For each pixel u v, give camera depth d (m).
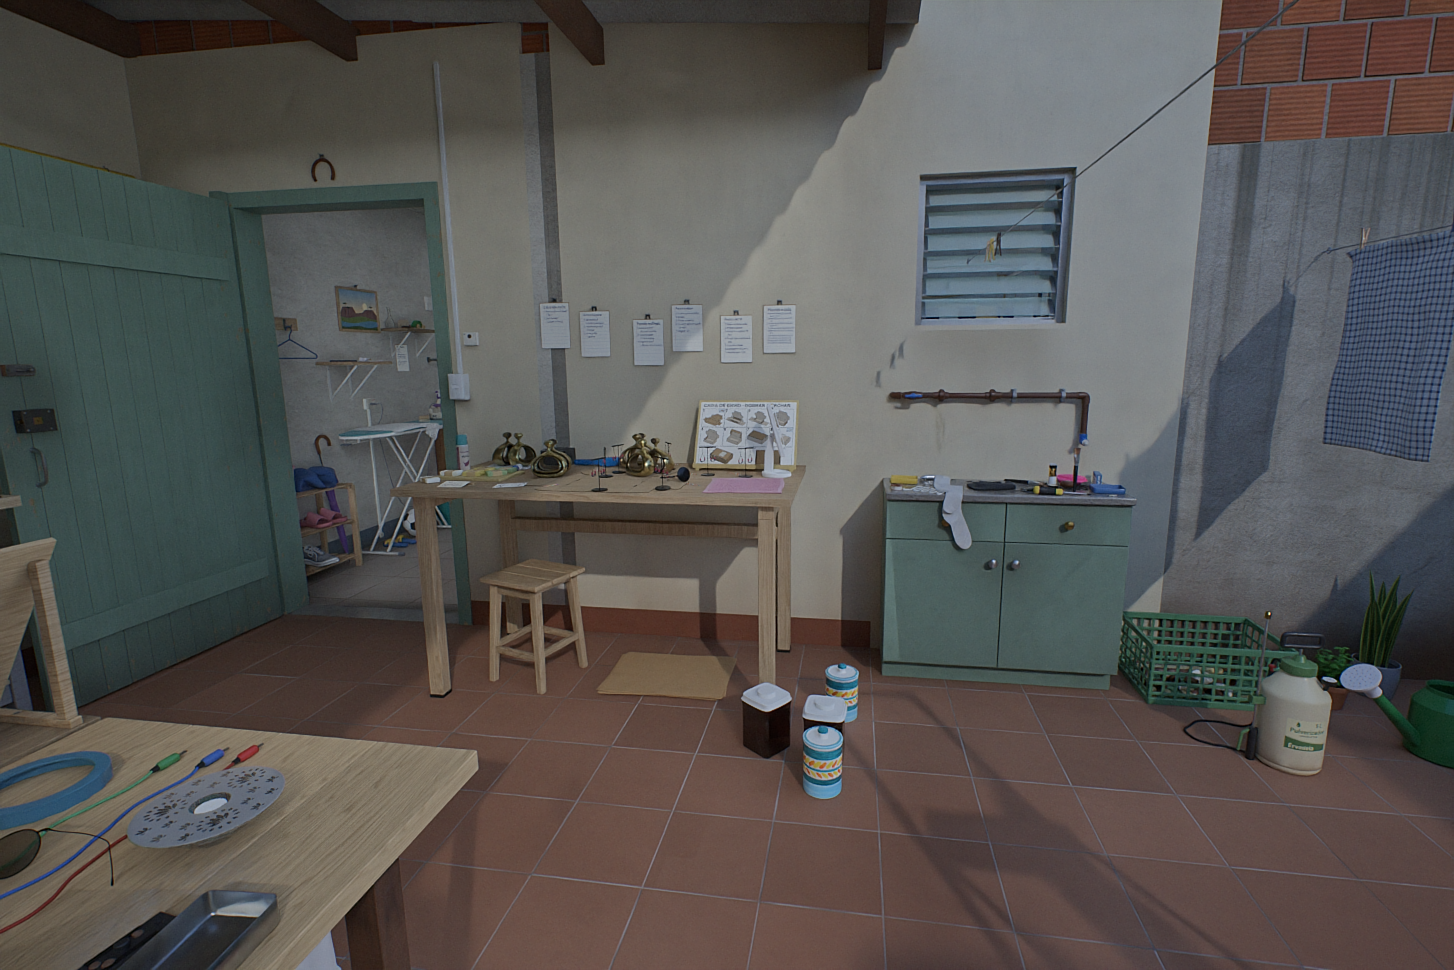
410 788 0.840
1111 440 2.814
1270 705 2.184
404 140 3.075
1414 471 2.656
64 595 2.573
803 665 2.961
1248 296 2.644
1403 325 2.192
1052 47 2.606
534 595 2.677
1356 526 2.722
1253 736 2.228
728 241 2.923
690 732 2.438
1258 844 1.857
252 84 3.145
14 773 0.847
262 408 3.439
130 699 2.711
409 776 0.865
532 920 1.626
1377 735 2.381
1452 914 1.621
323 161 3.154
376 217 4.942
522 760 2.276
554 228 3.034
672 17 2.721
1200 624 2.882
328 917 0.661
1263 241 2.604
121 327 2.754
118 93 3.206
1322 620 2.802
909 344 2.876
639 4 2.698
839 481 3.024
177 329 2.982
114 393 2.733
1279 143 2.542
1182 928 1.588
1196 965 1.491
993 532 2.630
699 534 3.061
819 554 3.096
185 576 3.040
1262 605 2.829
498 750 2.335
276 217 4.092
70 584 2.592
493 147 3.016
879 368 2.913
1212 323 2.680
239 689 2.787
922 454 2.946
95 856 0.724
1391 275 2.247
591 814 2.003
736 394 3.031
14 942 0.621
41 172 2.474
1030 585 2.642
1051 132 2.656
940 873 1.763
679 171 2.906
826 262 2.873
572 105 2.930
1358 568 2.747
